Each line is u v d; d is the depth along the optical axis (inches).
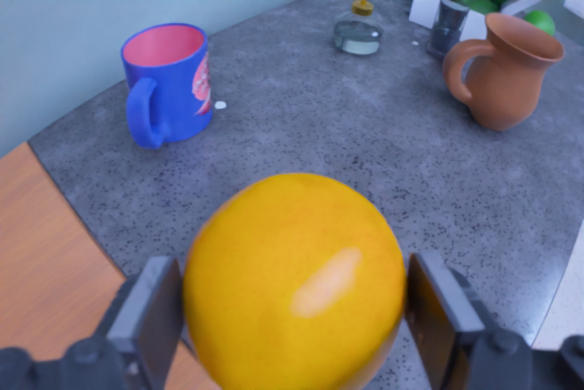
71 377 2.42
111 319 3.39
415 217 15.36
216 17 22.60
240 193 4.32
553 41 15.69
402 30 24.11
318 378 3.47
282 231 3.60
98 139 16.71
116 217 14.43
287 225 3.64
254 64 20.43
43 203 14.53
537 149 18.53
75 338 11.59
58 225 14.00
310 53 21.39
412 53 22.44
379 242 3.86
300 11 24.47
